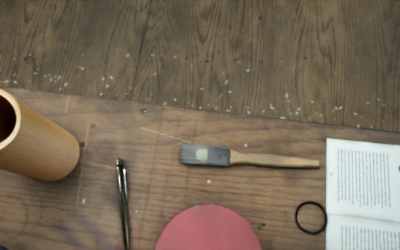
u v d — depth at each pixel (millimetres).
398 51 1501
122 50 1564
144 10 1628
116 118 501
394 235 434
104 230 452
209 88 1486
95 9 1642
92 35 1597
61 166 446
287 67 1501
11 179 480
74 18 1631
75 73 1538
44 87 1523
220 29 1576
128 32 1593
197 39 1565
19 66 1562
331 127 483
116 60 1550
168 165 476
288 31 1557
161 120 497
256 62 1515
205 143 484
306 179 462
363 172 461
